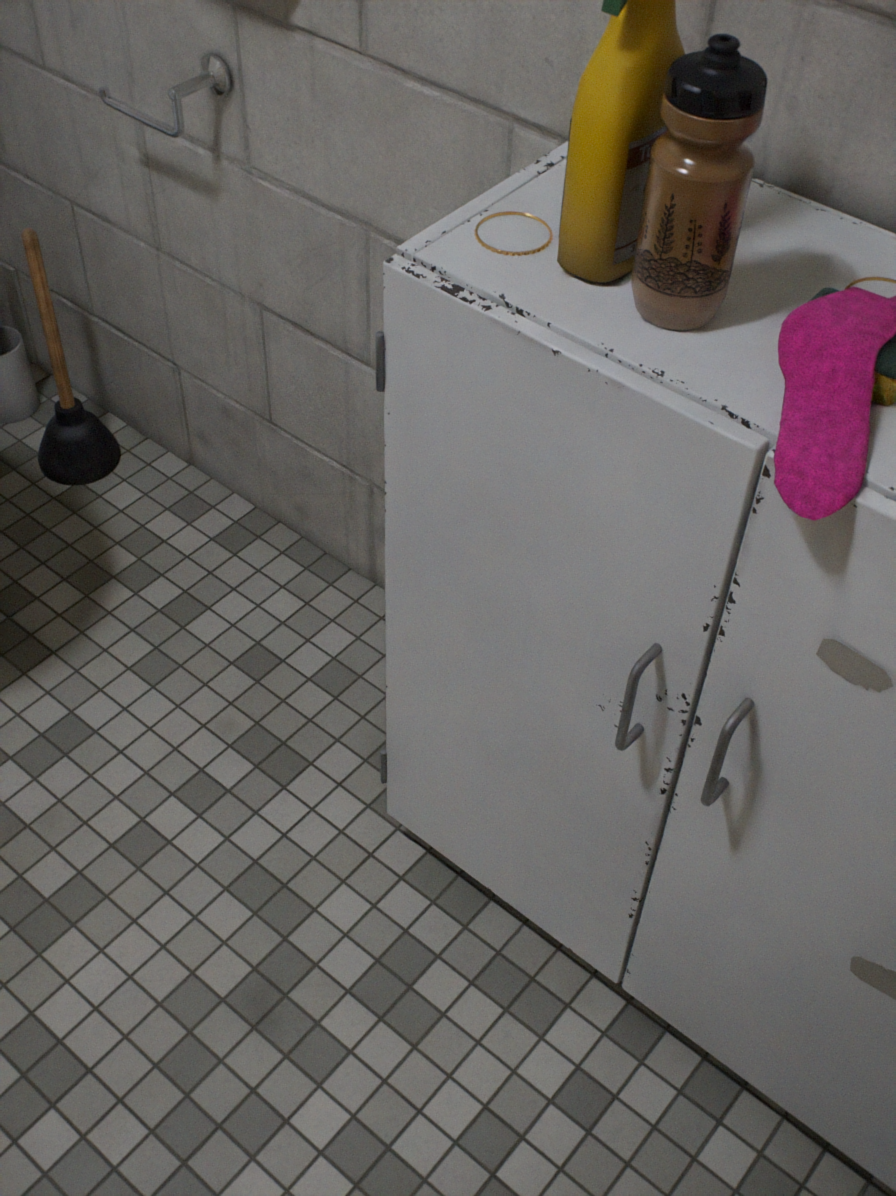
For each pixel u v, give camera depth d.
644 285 0.980
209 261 1.810
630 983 1.465
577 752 1.276
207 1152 1.416
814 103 1.097
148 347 2.059
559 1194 1.394
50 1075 1.470
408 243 1.075
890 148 1.075
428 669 1.376
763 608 0.995
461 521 1.191
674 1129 1.443
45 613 1.946
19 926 1.595
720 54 0.864
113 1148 1.416
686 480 0.974
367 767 1.767
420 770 1.517
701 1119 1.451
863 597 0.923
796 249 1.081
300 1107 1.451
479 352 1.047
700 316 0.984
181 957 1.571
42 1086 1.461
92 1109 1.445
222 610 1.958
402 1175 1.404
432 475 1.181
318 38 1.439
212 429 2.064
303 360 1.793
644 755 1.206
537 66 1.262
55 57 1.785
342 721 1.820
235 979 1.554
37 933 1.589
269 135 1.581
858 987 1.186
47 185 1.985
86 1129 1.430
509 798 1.415
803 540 0.931
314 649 1.909
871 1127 1.302
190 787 1.739
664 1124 1.447
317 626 1.940
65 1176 1.395
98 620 1.939
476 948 1.588
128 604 1.962
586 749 1.263
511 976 1.564
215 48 1.557
